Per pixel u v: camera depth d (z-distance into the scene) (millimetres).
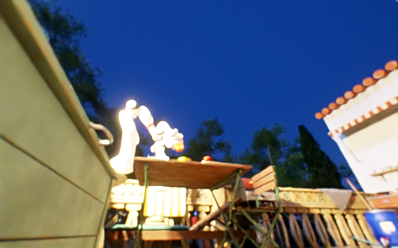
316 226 2795
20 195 250
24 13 199
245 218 2407
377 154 3494
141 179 1539
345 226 2890
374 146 3558
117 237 1569
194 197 2594
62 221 379
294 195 2993
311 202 2977
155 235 1642
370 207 3167
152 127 1743
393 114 3323
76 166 415
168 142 1542
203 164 1214
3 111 208
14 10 193
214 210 2492
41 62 252
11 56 210
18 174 242
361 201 3248
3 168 217
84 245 528
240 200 2083
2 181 218
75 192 426
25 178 256
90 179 515
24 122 242
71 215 418
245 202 2384
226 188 2779
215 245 2300
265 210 1432
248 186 2267
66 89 302
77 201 443
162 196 2460
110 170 687
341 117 4277
